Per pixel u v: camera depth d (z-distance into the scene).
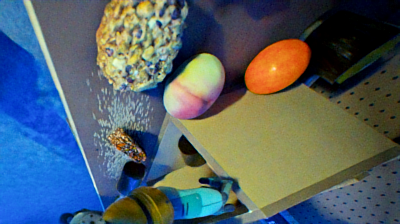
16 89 0.877
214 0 0.177
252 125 0.277
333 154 0.248
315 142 0.258
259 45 0.257
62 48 0.161
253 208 0.227
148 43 0.153
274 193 0.226
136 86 0.196
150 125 0.329
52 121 1.141
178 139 0.400
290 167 0.242
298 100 0.296
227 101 0.303
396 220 0.416
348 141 0.256
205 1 0.174
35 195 1.957
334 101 0.426
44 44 0.159
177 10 0.142
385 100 0.361
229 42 0.230
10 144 1.173
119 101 0.246
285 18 0.232
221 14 0.192
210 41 0.218
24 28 0.687
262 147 0.258
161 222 0.158
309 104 0.291
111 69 0.171
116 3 0.143
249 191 0.229
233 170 0.244
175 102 0.225
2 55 0.734
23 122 1.062
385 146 0.250
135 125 0.311
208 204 0.184
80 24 0.151
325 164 0.241
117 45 0.150
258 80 0.264
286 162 0.245
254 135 0.268
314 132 0.266
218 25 0.203
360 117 0.400
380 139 0.255
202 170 0.610
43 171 1.604
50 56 0.163
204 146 0.264
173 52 0.173
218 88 0.211
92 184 2.315
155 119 0.318
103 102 0.236
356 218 0.480
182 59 0.225
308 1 0.222
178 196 0.181
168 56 0.174
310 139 0.261
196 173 0.606
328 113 0.281
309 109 0.287
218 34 0.213
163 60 0.177
